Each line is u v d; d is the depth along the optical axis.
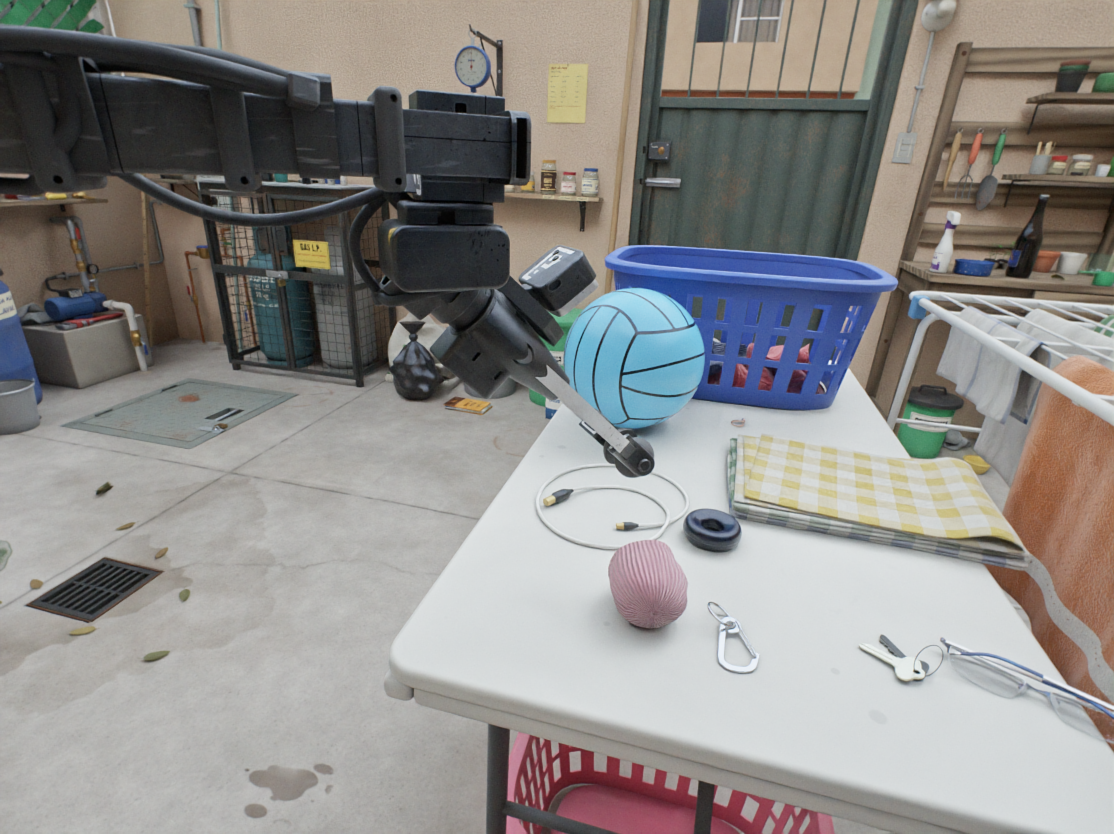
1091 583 0.644
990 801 0.388
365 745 1.210
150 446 2.421
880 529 0.658
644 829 1.072
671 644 0.507
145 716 1.252
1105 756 0.422
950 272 2.294
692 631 0.522
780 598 0.569
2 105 0.231
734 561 0.621
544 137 2.851
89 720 1.238
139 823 1.051
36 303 3.040
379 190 0.363
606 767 1.139
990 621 0.551
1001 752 0.422
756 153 2.749
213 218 0.335
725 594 0.571
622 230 2.918
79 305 3.017
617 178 2.685
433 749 1.208
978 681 0.482
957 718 0.448
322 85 0.264
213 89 0.250
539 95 2.787
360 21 2.873
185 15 3.089
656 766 0.438
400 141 0.285
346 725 1.252
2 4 2.757
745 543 0.653
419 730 1.248
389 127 0.281
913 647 0.515
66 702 1.276
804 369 0.997
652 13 2.566
